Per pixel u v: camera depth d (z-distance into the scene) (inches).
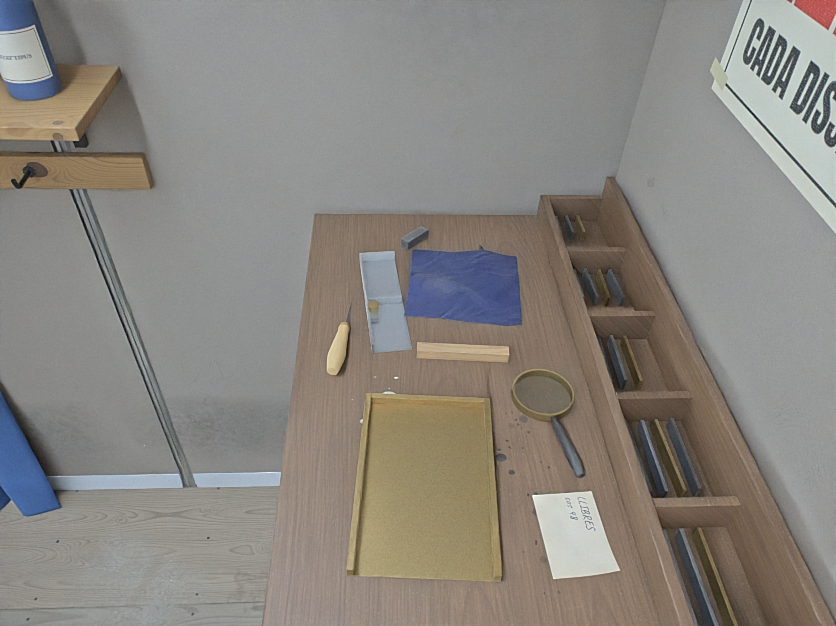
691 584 28.22
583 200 46.90
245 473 72.48
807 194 26.39
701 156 35.24
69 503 71.92
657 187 40.86
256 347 58.71
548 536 29.64
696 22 35.74
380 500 30.57
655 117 41.12
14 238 49.27
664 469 32.56
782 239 28.15
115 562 67.29
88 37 39.39
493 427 34.02
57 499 70.08
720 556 29.30
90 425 65.35
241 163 45.79
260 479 73.42
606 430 33.31
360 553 28.63
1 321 55.05
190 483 73.45
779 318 28.38
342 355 36.27
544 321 40.09
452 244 45.42
